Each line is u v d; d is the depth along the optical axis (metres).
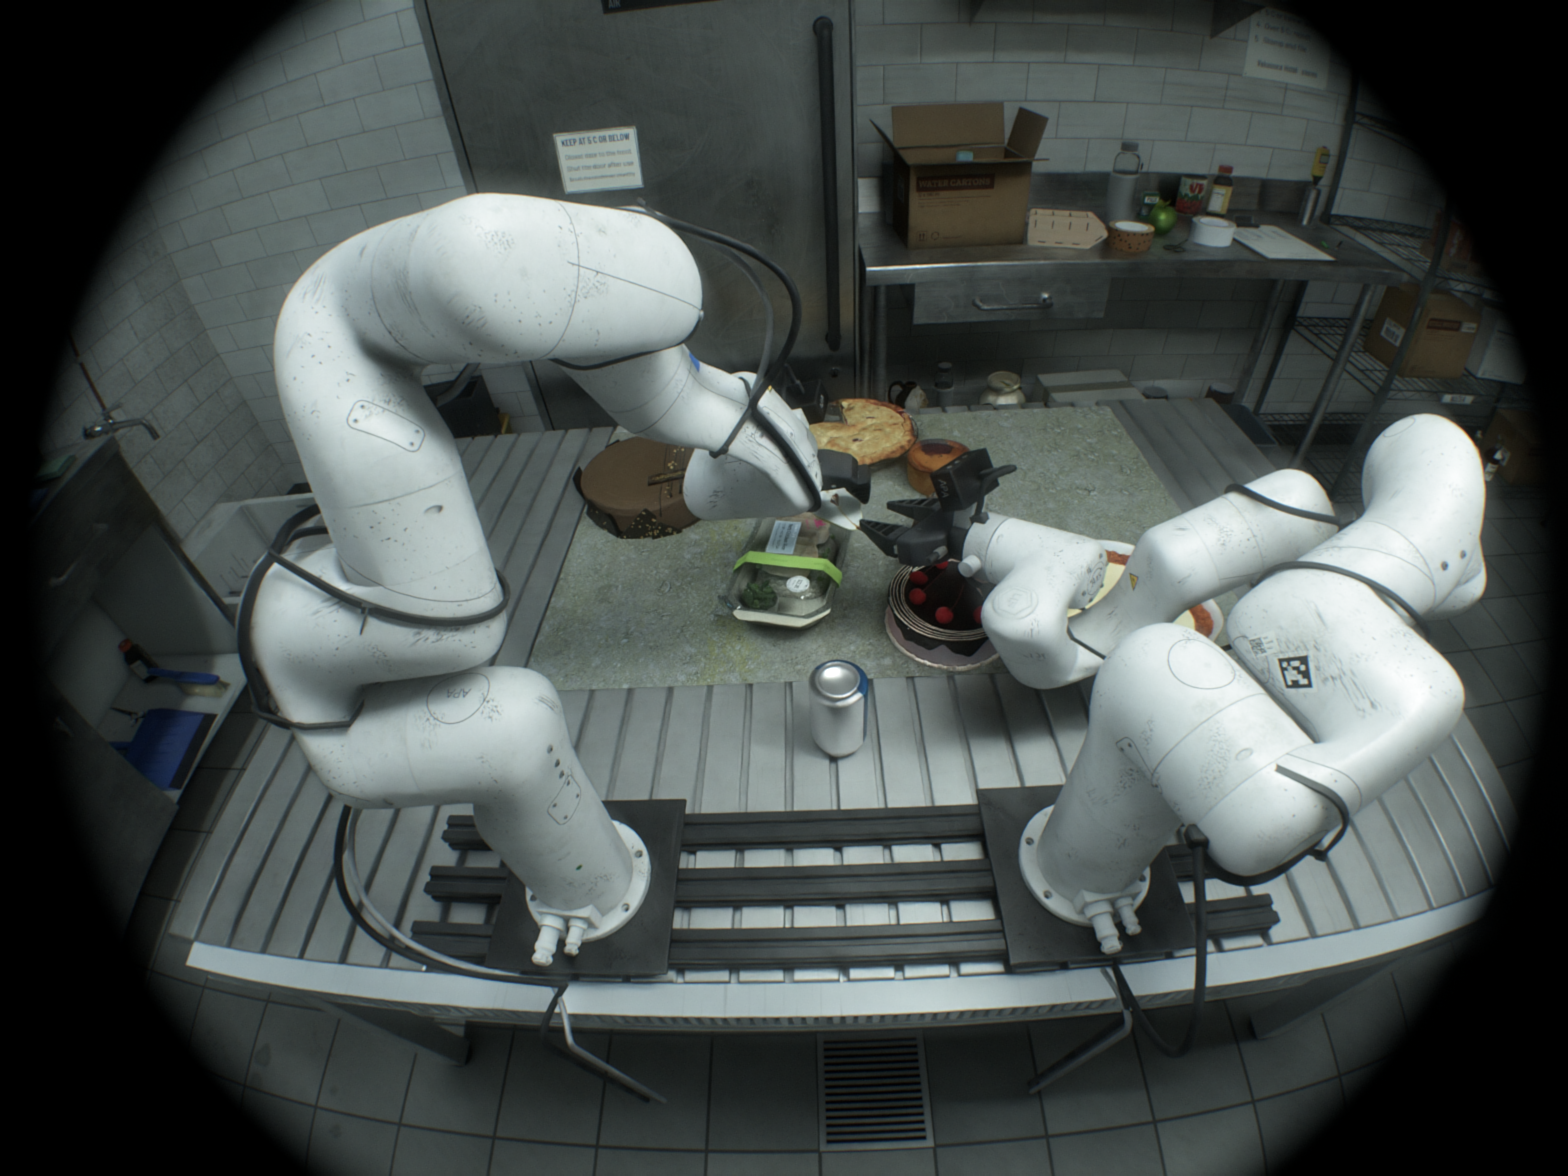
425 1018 1.063
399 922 0.669
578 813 0.521
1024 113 1.550
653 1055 1.186
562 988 0.565
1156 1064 1.102
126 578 1.592
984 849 0.698
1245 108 1.681
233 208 1.826
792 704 0.839
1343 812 0.338
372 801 0.433
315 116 1.672
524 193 1.182
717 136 1.126
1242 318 2.137
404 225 0.318
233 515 2.105
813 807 0.735
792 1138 1.074
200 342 2.083
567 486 1.250
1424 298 1.510
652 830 0.689
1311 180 1.804
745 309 1.350
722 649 0.911
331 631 0.371
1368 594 0.397
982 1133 1.056
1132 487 1.115
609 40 1.013
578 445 1.333
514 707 0.434
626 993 0.607
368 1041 1.202
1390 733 0.341
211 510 2.134
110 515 1.309
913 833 0.677
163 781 1.484
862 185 1.861
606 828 0.578
